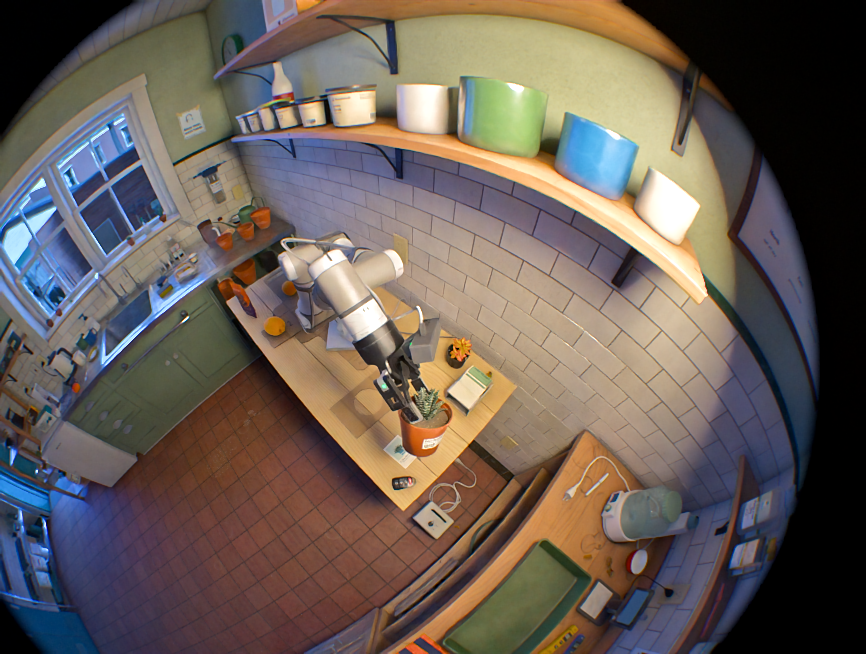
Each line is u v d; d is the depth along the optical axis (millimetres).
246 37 440
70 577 833
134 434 1451
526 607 473
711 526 246
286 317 1091
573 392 708
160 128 807
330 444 1692
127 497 1459
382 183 765
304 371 949
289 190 1227
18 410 762
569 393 725
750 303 128
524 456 1159
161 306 1220
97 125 489
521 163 284
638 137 181
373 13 203
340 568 1279
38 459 989
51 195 524
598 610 390
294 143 901
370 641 645
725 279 174
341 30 308
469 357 935
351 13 196
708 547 205
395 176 706
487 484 1483
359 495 1513
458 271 803
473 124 287
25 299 668
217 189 1327
